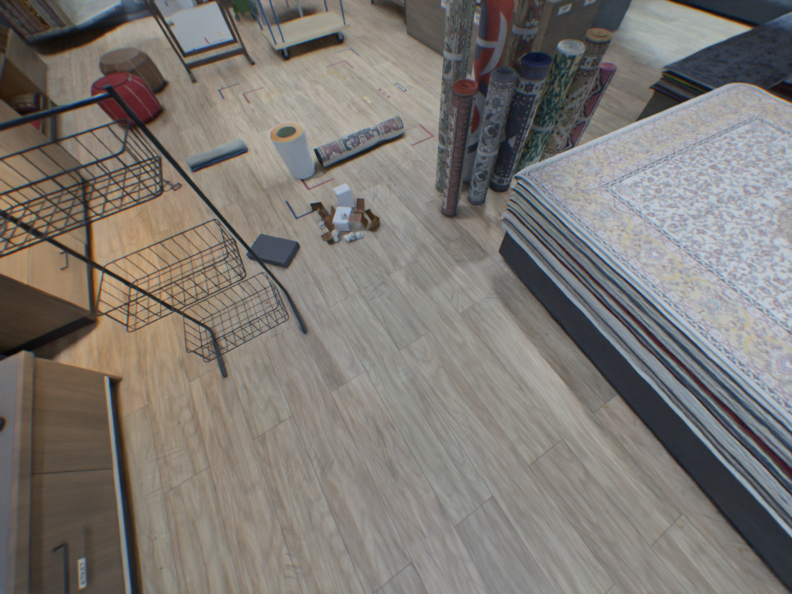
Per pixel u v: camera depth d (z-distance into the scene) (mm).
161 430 1410
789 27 2345
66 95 3082
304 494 1259
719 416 959
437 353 1543
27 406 1062
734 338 899
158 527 1223
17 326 1486
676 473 1243
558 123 1910
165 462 1341
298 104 2811
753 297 964
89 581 972
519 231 1484
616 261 1055
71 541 985
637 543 1137
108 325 1705
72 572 945
